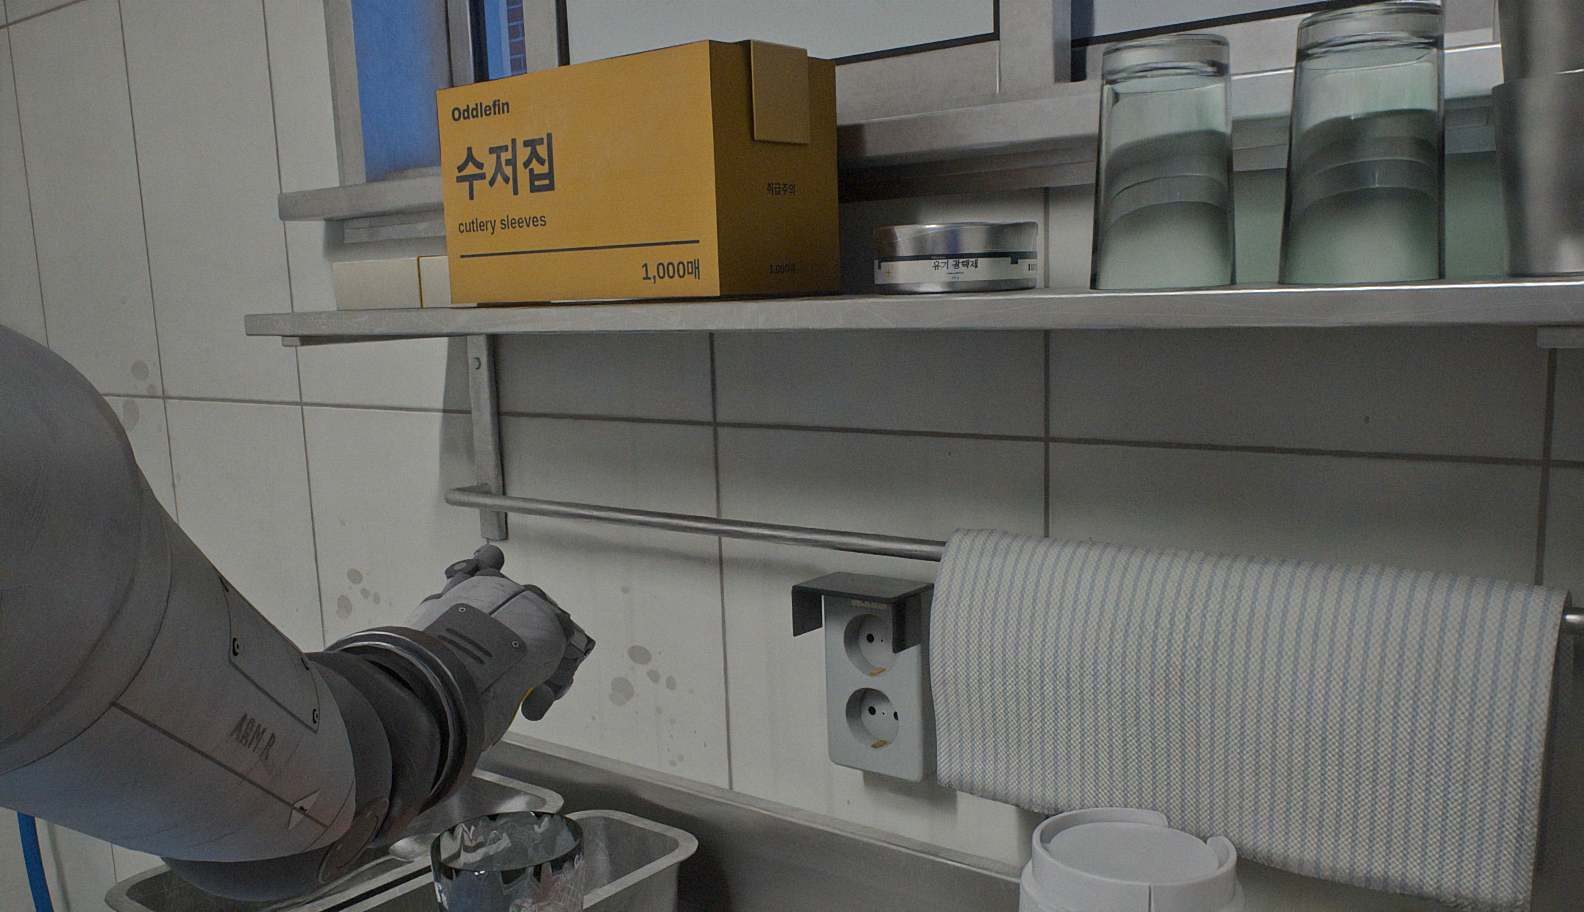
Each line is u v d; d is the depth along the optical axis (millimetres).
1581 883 639
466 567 576
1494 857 588
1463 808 593
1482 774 585
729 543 943
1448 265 633
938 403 819
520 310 773
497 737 498
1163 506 740
